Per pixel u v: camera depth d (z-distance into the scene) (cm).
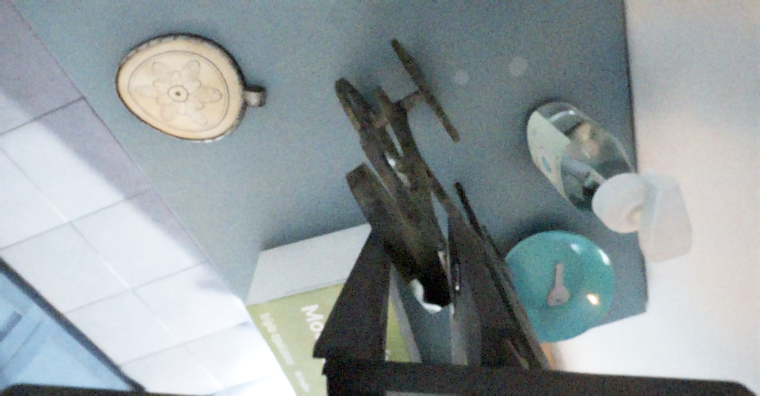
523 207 38.0
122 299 160.6
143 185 137.3
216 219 36.8
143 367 179.8
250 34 29.5
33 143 128.2
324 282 32.7
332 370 5.3
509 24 30.1
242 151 33.8
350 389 5.3
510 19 30.0
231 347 176.8
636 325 51.8
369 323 7.4
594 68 32.1
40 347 146.4
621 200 23.8
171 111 30.9
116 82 30.2
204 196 35.6
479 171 35.9
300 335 34.5
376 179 10.9
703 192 29.4
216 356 179.0
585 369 92.3
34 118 124.6
